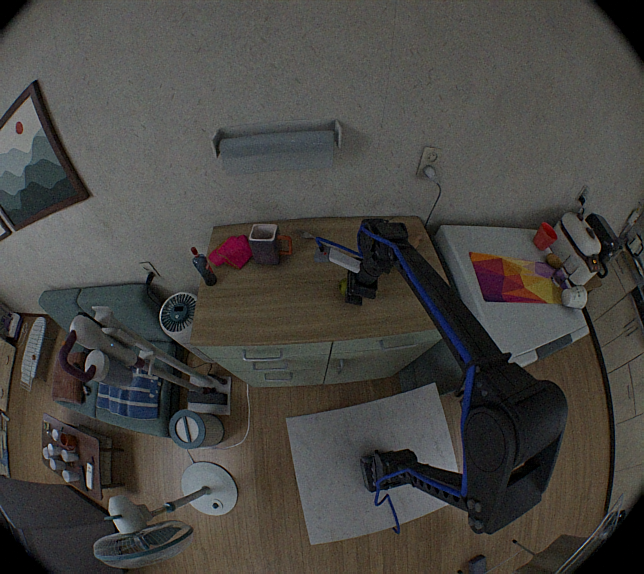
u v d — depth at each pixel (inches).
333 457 21.01
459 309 9.57
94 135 18.32
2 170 13.14
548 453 3.98
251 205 32.07
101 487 24.65
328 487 19.02
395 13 12.26
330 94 20.27
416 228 33.30
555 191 28.78
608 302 42.25
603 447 23.48
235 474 40.12
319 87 19.58
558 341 20.91
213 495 35.41
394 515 16.26
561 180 26.38
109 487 27.99
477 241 30.77
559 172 25.09
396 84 19.04
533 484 3.71
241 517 33.84
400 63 16.96
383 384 52.15
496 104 18.83
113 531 20.95
